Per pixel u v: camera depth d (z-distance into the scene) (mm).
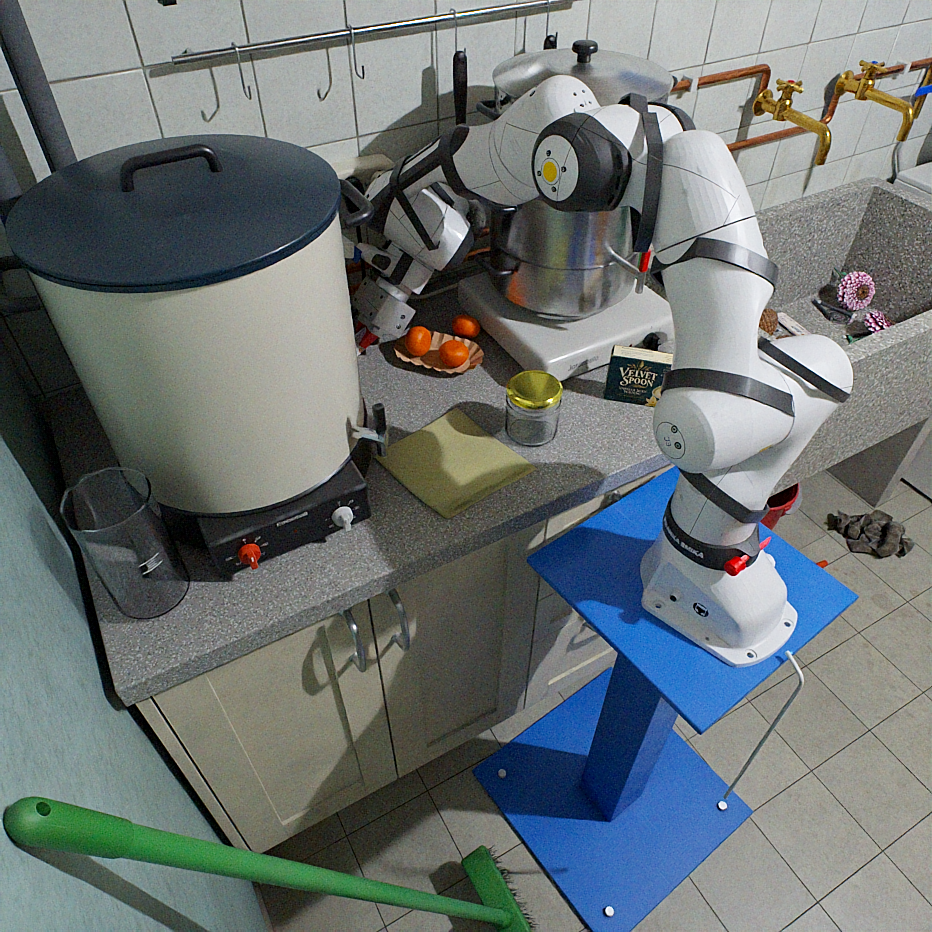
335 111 1171
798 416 789
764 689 1834
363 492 985
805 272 2051
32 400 1201
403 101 1216
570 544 1108
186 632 909
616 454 1130
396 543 1008
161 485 915
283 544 971
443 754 1721
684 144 747
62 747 624
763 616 948
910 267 1951
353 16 1094
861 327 2026
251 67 1070
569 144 773
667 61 1427
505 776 1671
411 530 1024
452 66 1219
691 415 755
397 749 1436
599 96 997
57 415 1200
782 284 2031
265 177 812
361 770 1415
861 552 2138
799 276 2048
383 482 1090
